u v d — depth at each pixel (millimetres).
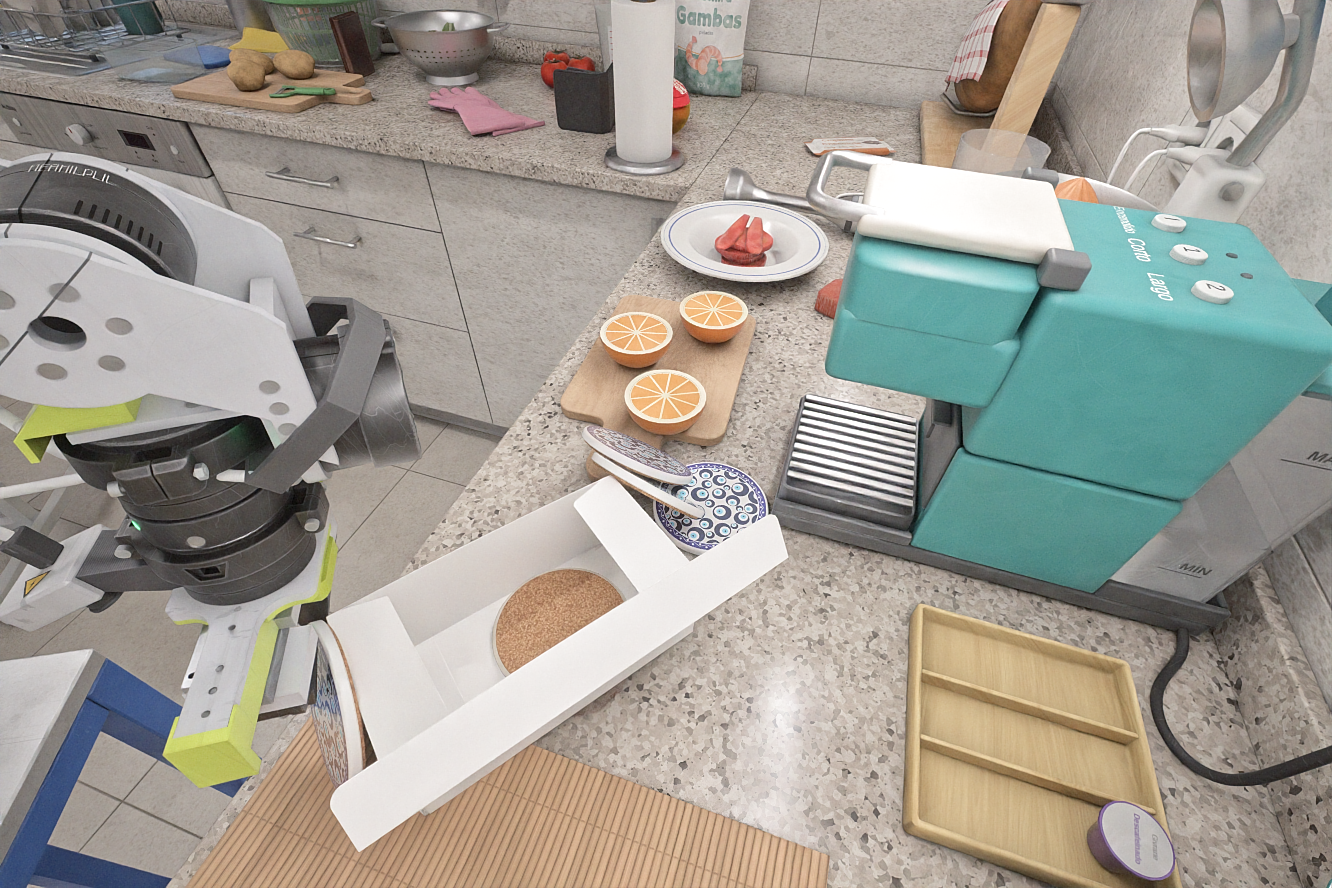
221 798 1122
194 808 1109
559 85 1115
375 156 1191
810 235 796
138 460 210
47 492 1622
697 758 370
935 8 1208
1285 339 280
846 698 399
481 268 1306
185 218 217
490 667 403
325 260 1441
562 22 1441
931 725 384
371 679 319
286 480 232
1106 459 353
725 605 445
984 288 307
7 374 169
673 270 795
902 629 436
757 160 1086
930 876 331
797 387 629
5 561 1468
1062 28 779
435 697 313
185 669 1292
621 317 628
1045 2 779
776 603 448
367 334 233
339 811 186
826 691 402
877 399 619
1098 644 432
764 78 1389
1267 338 282
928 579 467
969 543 438
